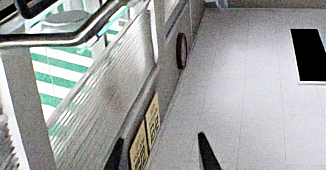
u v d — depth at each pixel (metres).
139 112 2.539
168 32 3.343
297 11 5.317
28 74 1.289
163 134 3.052
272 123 3.058
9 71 1.183
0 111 1.221
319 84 3.508
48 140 1.425
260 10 5.429
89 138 1.819
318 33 4.510
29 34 0.781
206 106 3.357
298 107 3.224
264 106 3.282
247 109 3.264
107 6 0.718
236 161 2.701
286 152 2.733
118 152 0.189
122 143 0.196
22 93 1.256
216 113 3.250
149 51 2.798
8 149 1.276
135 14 2.498
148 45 2.784
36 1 0.998
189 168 2.679
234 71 3.879
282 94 3.427
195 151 2.837
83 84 1.736
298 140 2.839
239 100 3.399
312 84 3.521
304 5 5.301
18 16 0.919
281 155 2.710
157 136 2.976
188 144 2.916
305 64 3.835
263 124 3.057
